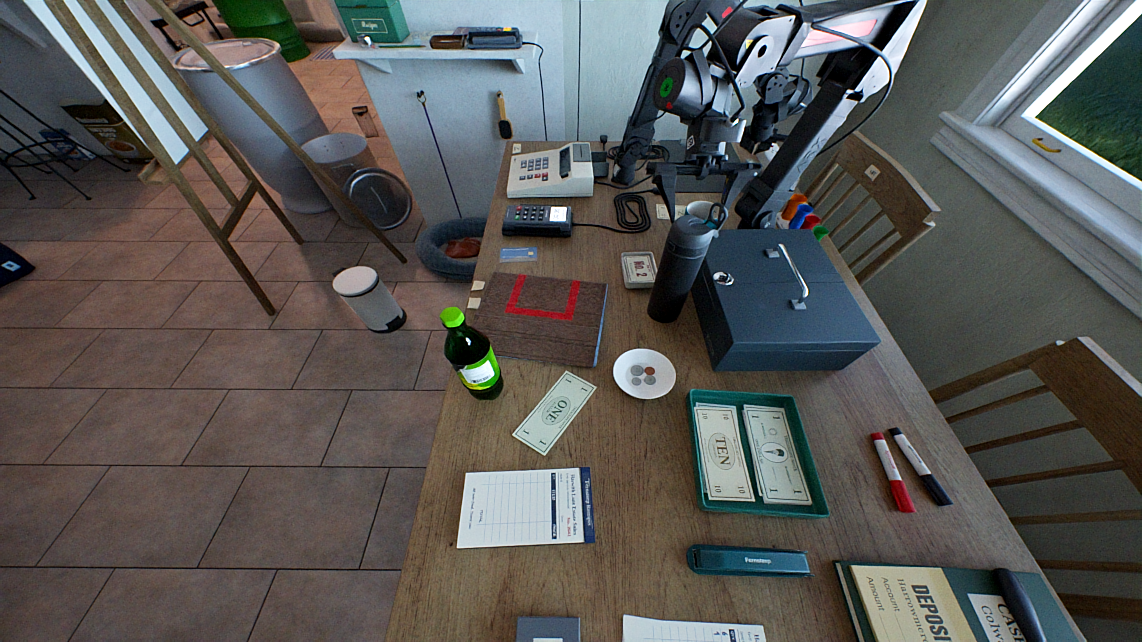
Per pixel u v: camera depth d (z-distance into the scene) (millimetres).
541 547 484
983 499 519
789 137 652
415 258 1916
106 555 1115
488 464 549
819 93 596
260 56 1624
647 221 904
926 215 732
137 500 1208
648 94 810
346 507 1195
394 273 1849
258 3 3268
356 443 1323
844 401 611
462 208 1929
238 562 1104
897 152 1375
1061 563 531
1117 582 811
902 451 560
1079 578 873
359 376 1490
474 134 1593
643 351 646
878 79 545
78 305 1722
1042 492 943
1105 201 869
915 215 757
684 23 691
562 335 673
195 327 1642
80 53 947
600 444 567
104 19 996
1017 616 418
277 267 1876
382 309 1532
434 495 523
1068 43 929
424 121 1547
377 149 2604
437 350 1567
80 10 953
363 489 1228
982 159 1075
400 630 433
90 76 968
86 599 1050
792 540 489
